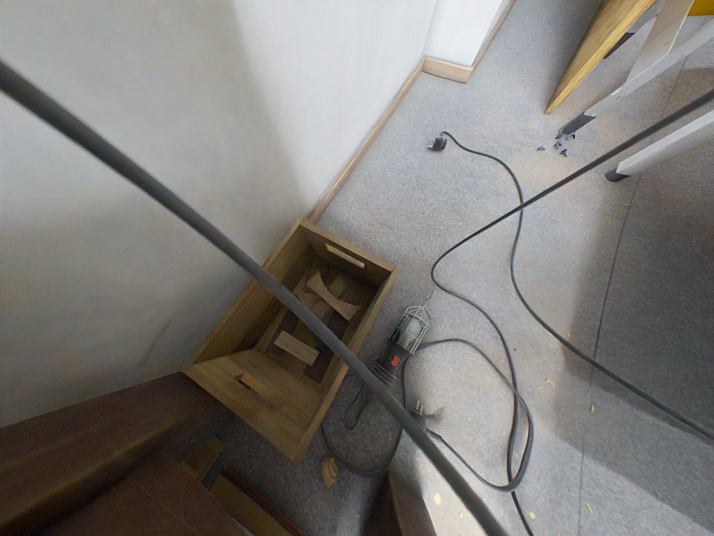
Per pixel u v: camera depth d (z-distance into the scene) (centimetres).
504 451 35.5
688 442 36.1
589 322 42.1
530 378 38.9
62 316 18.9
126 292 21.9
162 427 20.6
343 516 33.4
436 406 37.8
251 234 34.2
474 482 34.3
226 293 36.1
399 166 57.6
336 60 32.8
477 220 50.8
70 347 20.6
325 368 37.8
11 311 16.6
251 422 23.6
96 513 16.8
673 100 60.1
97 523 16.4
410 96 67.1
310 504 34.0
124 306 22.5
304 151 36.0
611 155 16.2
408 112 64.7
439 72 68.4
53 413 17.9
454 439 36.1
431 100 66.0
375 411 37.8
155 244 21.9
